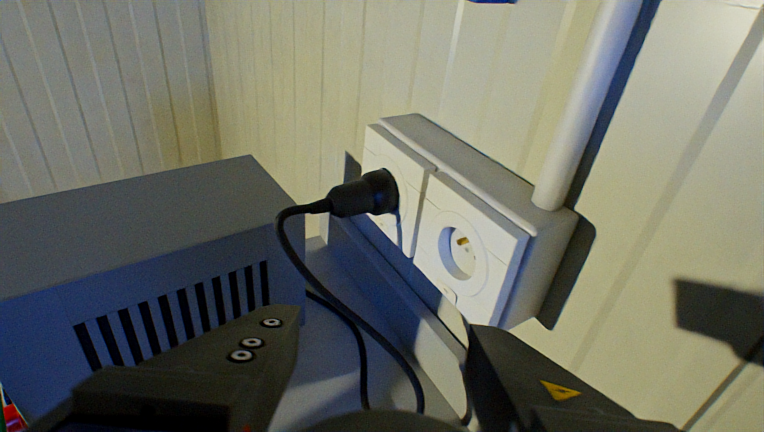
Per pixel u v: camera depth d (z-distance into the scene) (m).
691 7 0.198
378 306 0.508
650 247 0.239
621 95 0.234
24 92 0.883
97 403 0.092
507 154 0.312
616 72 0.233
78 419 0.092
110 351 0.346
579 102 0.234
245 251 0.371
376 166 0.364
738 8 0.184
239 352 0.129
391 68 0.411
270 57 0.688
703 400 0.232
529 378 0.133
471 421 0.394
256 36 0.723
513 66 0.290
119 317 0.335
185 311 0.370
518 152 0.303
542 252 0.266
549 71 0.268
